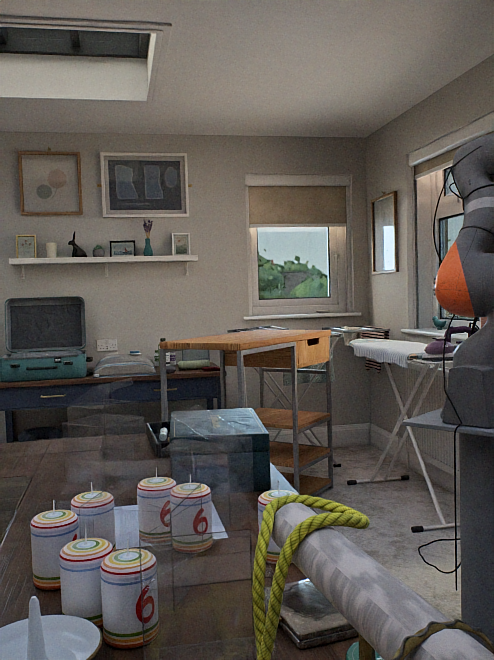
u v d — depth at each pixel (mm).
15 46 3607
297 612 604
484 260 1668
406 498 3743
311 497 514
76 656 561
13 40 3603
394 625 325
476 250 1710
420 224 4332
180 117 4244
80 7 2602
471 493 1714
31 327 4427
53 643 582
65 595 612
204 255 4765
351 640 583
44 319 4452
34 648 540
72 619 595
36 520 706
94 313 4635
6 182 4476
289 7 2660
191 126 4477
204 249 4763
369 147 4886
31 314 4438
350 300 5041
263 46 3071
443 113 3776
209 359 4690
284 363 3599
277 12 2704
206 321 4793
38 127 4382
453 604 2471
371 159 4858
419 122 4075
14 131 4466
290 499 507
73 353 4404
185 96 3801
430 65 3402
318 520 440
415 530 3202
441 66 3423
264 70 3401
